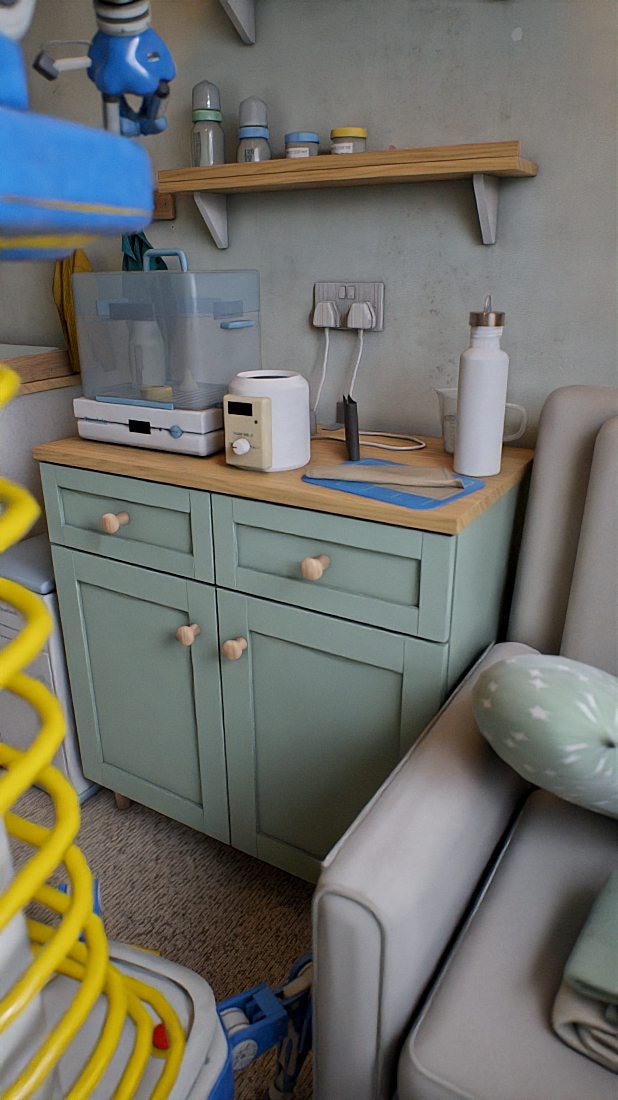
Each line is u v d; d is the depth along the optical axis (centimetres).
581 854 94.1
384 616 106.5
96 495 131.5
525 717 70.4
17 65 48.2
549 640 116.2
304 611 114.0
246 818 136.7
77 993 59.8
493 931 83.2
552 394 113.6
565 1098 65.7
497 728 74.1
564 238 118.5
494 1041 71.0
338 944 71.7
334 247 139.5
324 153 134.7
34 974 52.9
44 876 51.9
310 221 140.3
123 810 166.2
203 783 140.0
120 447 133.6
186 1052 84.3
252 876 148.0
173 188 140.4
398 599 105.3
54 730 52.5
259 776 132.4
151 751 146.7
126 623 138.2
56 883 146.2
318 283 142.6
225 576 120.2
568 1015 70.0
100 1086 82.2
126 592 134.3
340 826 125.7
